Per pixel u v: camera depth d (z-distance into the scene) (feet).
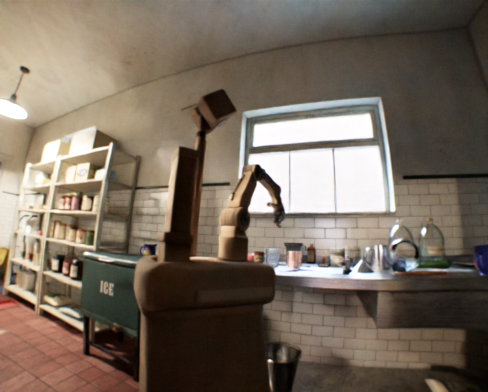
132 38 6.438
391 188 5.097
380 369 4.032
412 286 2.501
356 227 5.076
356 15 5.348
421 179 4.776
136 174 7.628
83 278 5.223
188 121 7.445
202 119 3.182
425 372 3.697
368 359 4.324
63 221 8.820
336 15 5.457
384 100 5.450
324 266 4.197
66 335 5.588
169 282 1.906
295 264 3.922
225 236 2.561
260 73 6.915
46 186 7.879
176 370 1.764
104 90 9.095
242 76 7.122
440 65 5.080
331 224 5.282
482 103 4.541
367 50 5.889
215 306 2.106
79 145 7.536
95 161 7.951
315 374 4.070
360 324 4.573
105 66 7.619
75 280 6.518
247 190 2.864
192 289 1.998
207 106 2.992
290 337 5.003
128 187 7.274
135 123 8.383
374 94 5.572
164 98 8.128
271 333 5.165
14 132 11.078
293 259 3.947
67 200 7.269
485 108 4.497
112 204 7.853
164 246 2.107
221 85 7.326
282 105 6.403
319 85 6.156
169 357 1.775
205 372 1.864
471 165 4.411
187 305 1.954
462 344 3.738
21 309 6.631
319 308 4.950
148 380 1.685
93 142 7.268
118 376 4.246
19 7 5.039
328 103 6.064
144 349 1.829
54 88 8.595
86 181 6.736
